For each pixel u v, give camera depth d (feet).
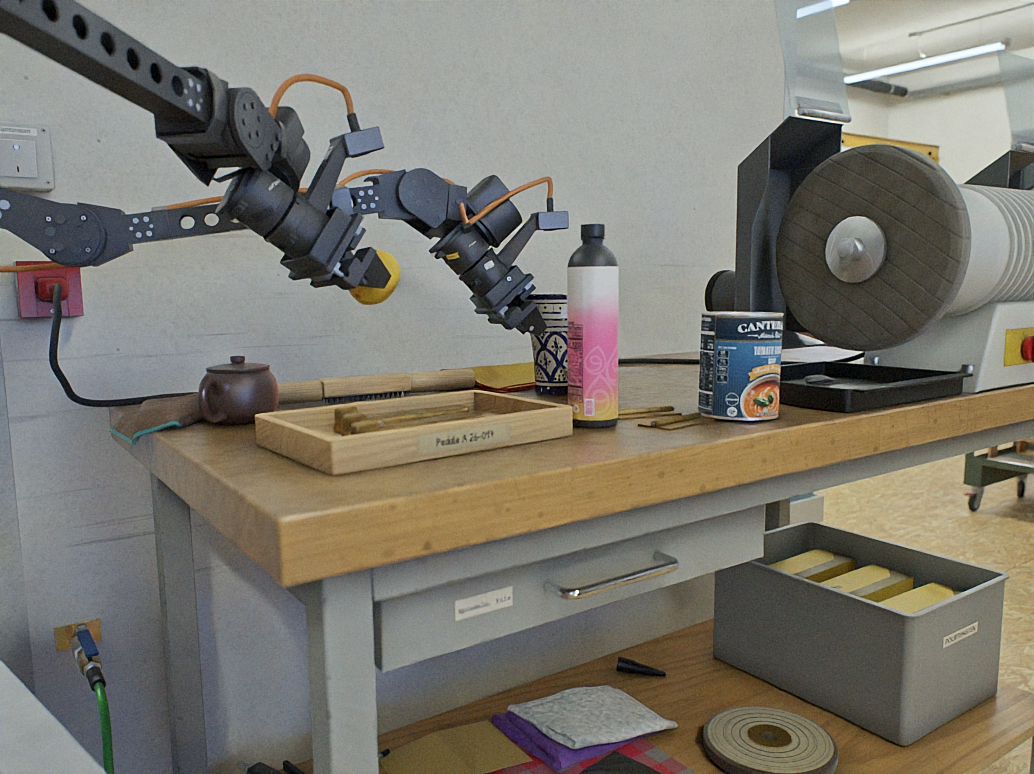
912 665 4.211
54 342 3.211
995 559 9.124
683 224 5.963
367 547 1.949
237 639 4.418
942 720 4.450
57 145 3.709
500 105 4.992
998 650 4.739
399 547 1.998
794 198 3.545
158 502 3.586
